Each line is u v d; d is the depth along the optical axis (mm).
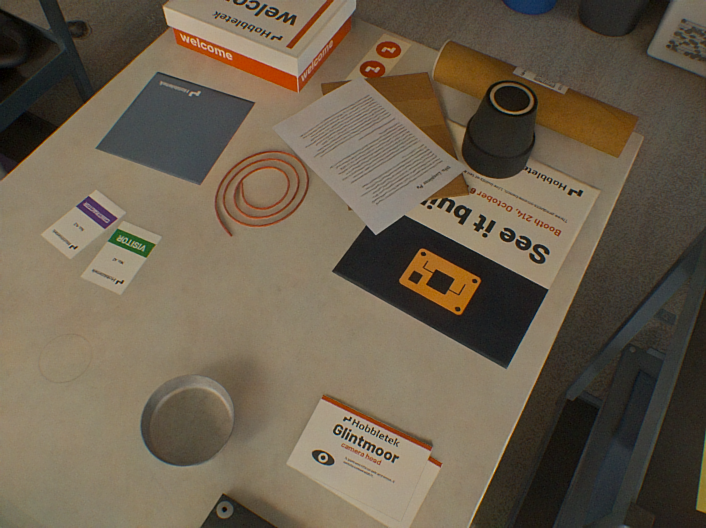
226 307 699
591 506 1018
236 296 706
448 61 839
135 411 636
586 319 1715
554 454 1337
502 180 800
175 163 798
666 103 2143
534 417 1572
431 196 778
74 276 712
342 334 686
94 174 786
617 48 2276
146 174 789
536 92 809
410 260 736
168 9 852
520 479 1494
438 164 803
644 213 1902
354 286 717
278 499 598
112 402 640
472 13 2347
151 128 827
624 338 1131
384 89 868
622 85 2179
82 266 719
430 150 815
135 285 709
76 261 722
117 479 602
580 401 1398
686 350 733
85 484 599
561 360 1652
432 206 776
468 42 2265
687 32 2093
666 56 2202
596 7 2239
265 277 719
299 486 604
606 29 2279
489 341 687
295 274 722
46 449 614
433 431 635
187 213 760
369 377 662
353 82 873
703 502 644
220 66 889
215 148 812
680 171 1991
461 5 2369
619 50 2271
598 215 777
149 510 589
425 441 630
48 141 812
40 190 772
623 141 785
